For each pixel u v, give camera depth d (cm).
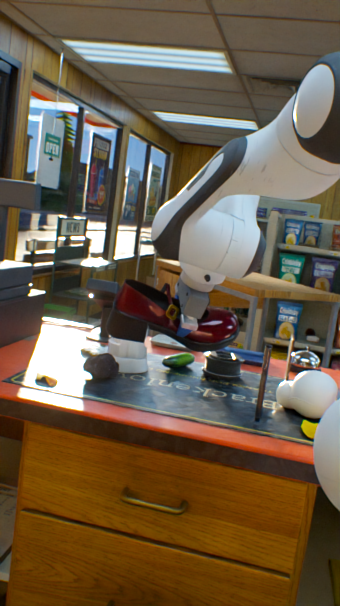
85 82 499.0
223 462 91.4
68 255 512.3
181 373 126.1
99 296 144.1
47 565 101.8
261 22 313.2
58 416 96.7
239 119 611.5
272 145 71.6
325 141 53.9
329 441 44.9
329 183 72.7
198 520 94.8
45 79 437.7
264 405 111.5
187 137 812.9
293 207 839.8
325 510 136.9
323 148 54.7
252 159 73.8
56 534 100.7
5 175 399.1
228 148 76.8
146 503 92.4
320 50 347.3
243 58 386.7
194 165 868.9
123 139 627.8
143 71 461.1
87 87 504.8
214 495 93.7
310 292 271.3
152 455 95.2
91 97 516.9
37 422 97.7
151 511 96.4
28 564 102.6
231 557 94.2
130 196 698.0
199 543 95.2
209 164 80.7
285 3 282.7
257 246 90.5
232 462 91.1
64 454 98.7
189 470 94.1
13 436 167.1
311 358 141.1
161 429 93.2
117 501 97.5
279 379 132.2
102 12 332.1
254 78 435.6
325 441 45.3
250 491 92.3
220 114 601.8
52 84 450.1
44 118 451.5
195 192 81.8
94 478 98.0
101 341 145.2
